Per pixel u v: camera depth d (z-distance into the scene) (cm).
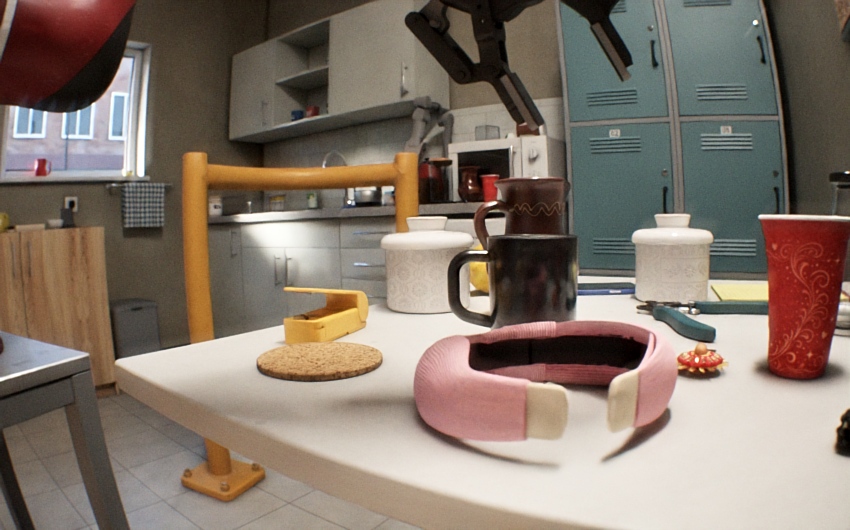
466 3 29.1
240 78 326.2
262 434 26.0
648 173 181.5
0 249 172.8
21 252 183.0
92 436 40.3
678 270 58.4
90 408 40.7
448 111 277.7
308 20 333.3
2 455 48.9
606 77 186.8
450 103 277.3
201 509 133.6
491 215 269.1
